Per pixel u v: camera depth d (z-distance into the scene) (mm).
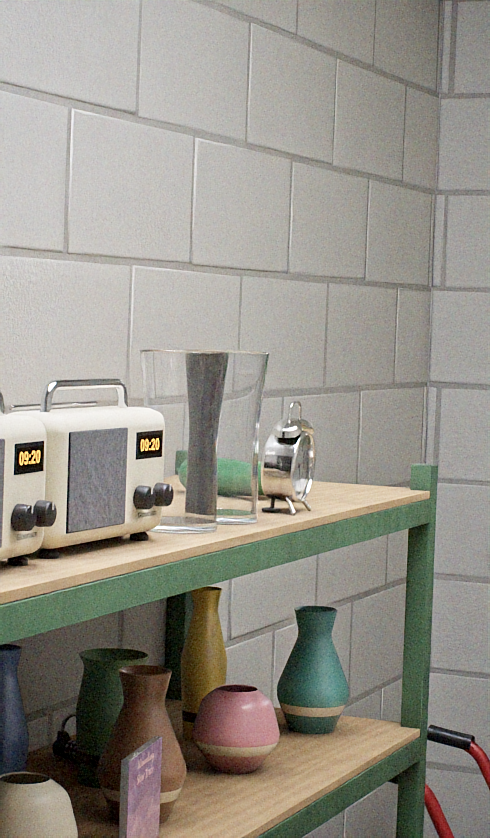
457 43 4499
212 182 3336
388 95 4178
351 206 3998
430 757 4578
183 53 3203
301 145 3716
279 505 2742
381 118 4143
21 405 2103
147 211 3107
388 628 4373
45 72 2772
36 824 2137
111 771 2433
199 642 2918
